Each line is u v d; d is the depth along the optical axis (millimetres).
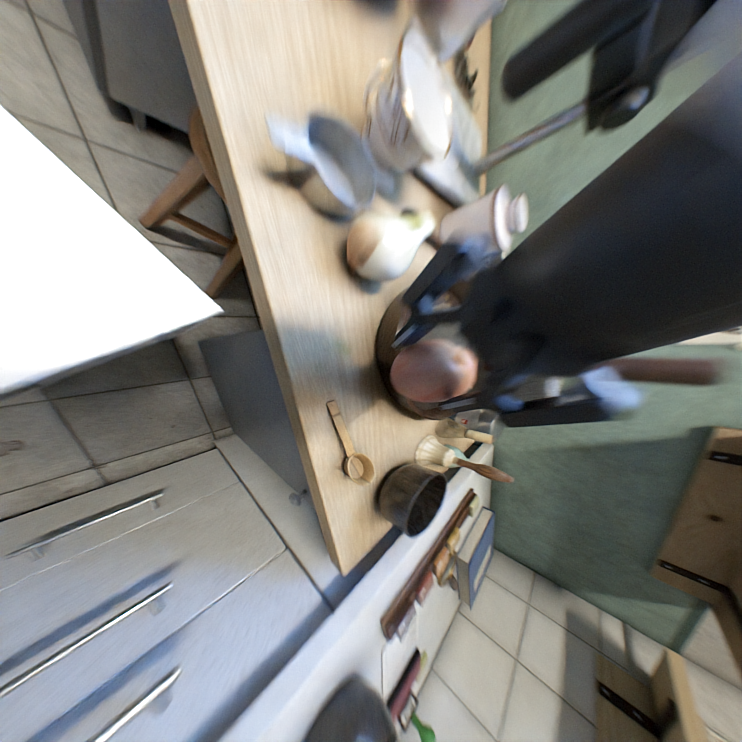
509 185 459
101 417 668
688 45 52
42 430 596
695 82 299
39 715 230
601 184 57
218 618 301
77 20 459
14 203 172
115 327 217
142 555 402
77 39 553
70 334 199
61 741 213
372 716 244
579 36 208
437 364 165
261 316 217
